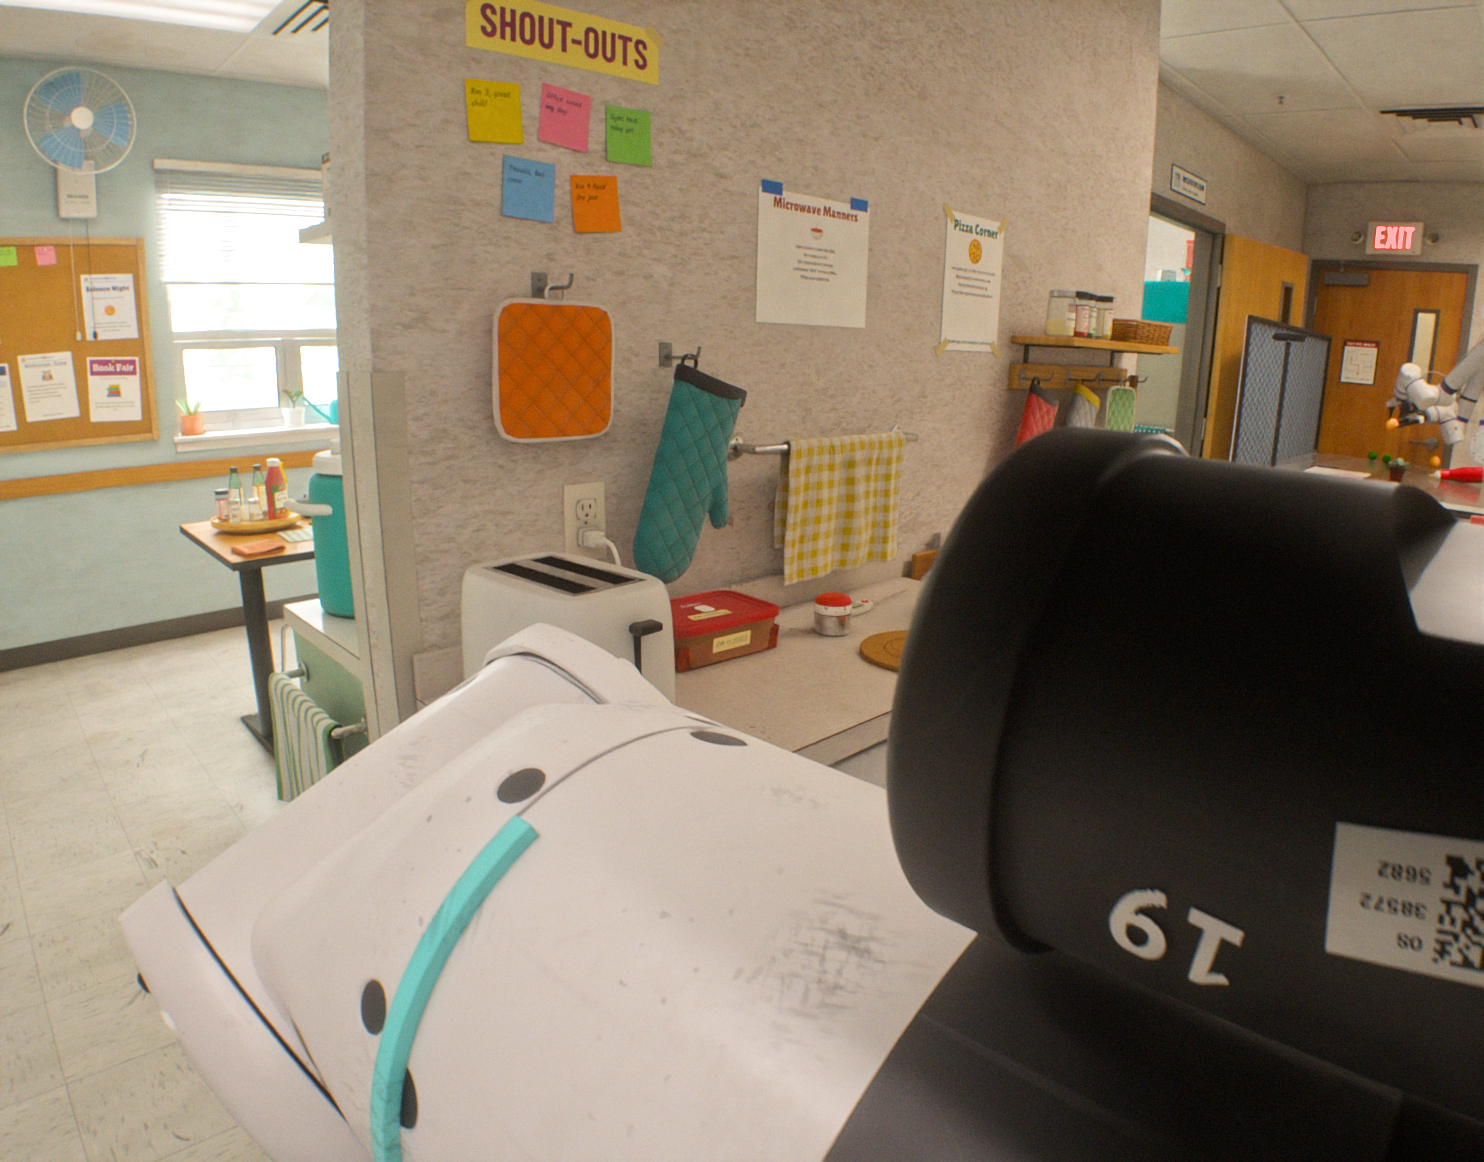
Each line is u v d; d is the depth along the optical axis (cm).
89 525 368.3
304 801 21.3
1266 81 350.2
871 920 10.2
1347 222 528.2
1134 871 5.8
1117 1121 7.3
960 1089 7.9
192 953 17.1
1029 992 8.6
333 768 129.2
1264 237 494.6
